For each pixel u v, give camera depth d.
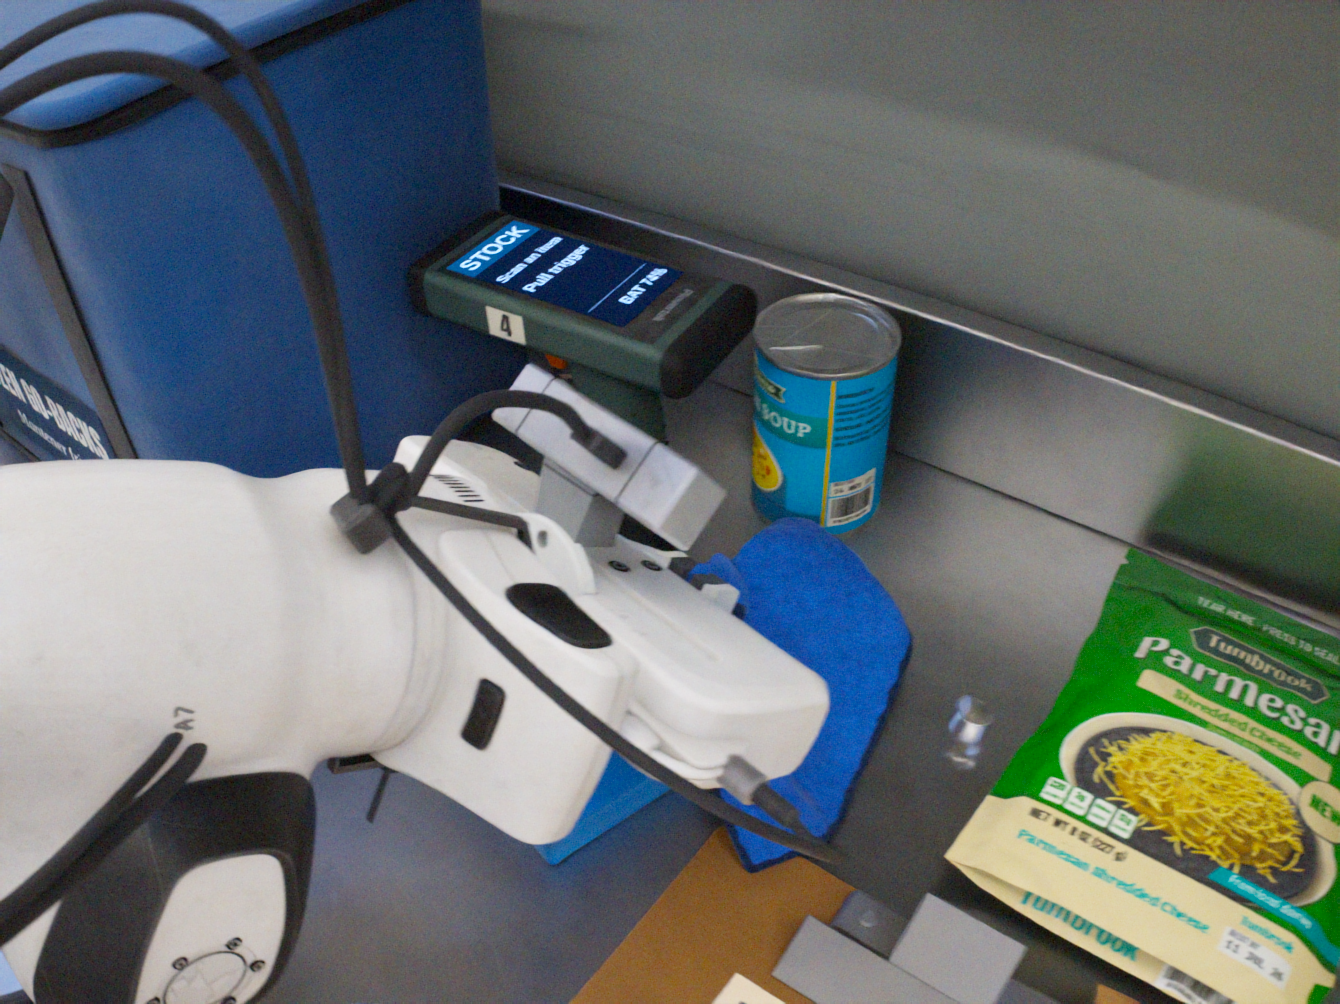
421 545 0.304
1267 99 0.418
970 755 0.475
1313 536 0.494
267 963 0.285
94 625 0.225
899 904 0.421
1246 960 0.360
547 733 0.294
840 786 0.464
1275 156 0.430
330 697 0.282
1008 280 0.553
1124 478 0.548
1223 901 0.378
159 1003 0.260
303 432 0.550
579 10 0.618
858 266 0.607
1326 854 0.391
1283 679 0.463
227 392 0.497
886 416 0.549
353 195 0.520
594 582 0.386
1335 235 0.431
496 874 0.441
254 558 0.260
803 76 0.556
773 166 0.602
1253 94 0.421
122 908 0.243
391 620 0.289
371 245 0.544
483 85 0.568
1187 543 0.545
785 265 0.613
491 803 0.305
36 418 0.606
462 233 0.557
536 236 0.553
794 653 0.497
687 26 0.581
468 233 0.557
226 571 0.253
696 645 0.367
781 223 0.622
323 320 0.250
